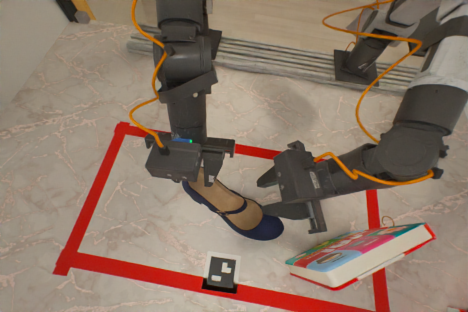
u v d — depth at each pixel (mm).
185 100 294
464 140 615
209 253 460
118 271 437
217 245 467
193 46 262
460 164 582
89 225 469
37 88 606
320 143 585
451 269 474
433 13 2280
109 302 415
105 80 631
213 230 479
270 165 550
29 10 596
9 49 562
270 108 622
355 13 2229
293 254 468
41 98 594
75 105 591
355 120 622
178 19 259
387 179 313
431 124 250
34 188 494
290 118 612
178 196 506
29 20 599
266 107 623
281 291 438
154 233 470
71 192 495
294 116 616
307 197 267
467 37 255
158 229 474
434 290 456
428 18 2243
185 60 264
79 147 541
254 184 528
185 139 328
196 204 500
